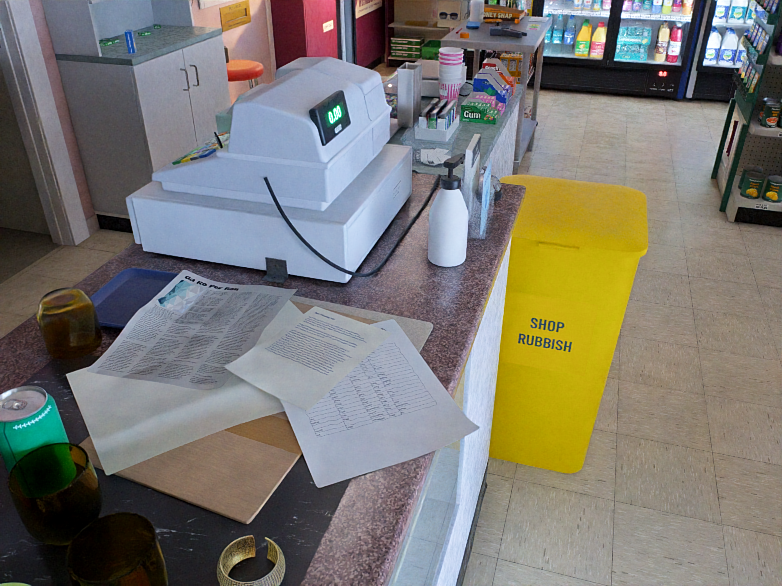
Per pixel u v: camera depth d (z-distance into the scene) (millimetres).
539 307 1772
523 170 4275
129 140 3184
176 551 690
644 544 1851
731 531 1888
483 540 1863
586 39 5672
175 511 734
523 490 2017
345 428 845
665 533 1882
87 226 3435
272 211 1135
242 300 1095
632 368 2528
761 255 3305
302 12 4856
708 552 1828
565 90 5950
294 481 772
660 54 5564
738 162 3591
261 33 4865
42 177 3183
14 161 3293
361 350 977
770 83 3559
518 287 1759
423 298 1116
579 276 1688
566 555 1821
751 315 2842
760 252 3332
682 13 5369
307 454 804
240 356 962
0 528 712
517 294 1771
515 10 4123
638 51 5629
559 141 4762
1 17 2808
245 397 890
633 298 2956
